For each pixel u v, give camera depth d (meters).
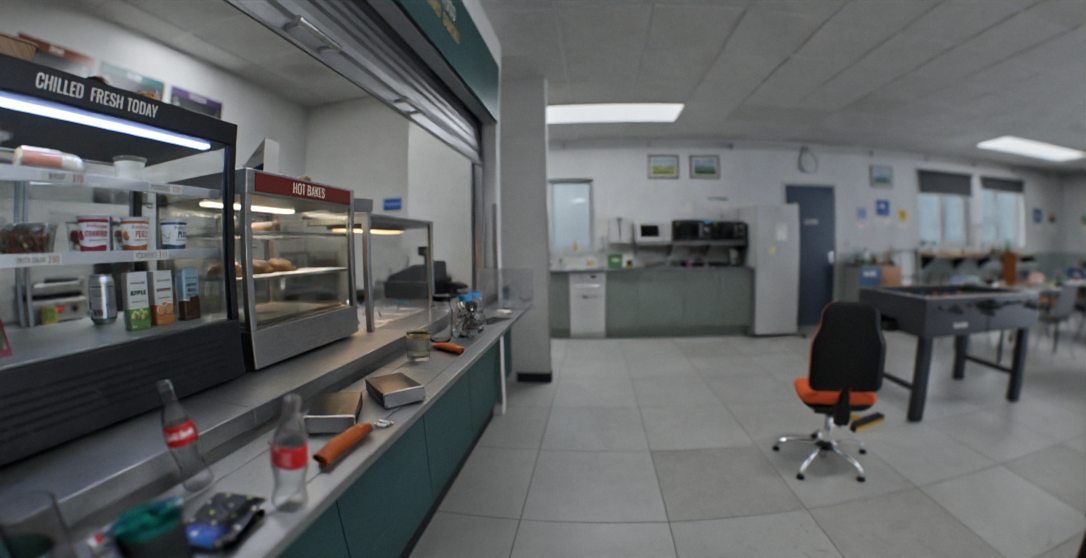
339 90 3.228
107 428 0.448
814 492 1.582
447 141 1.931
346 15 1.048
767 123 4.440
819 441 1.870
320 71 2.789
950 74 2.399
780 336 4.760
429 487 1.492
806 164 5.198
